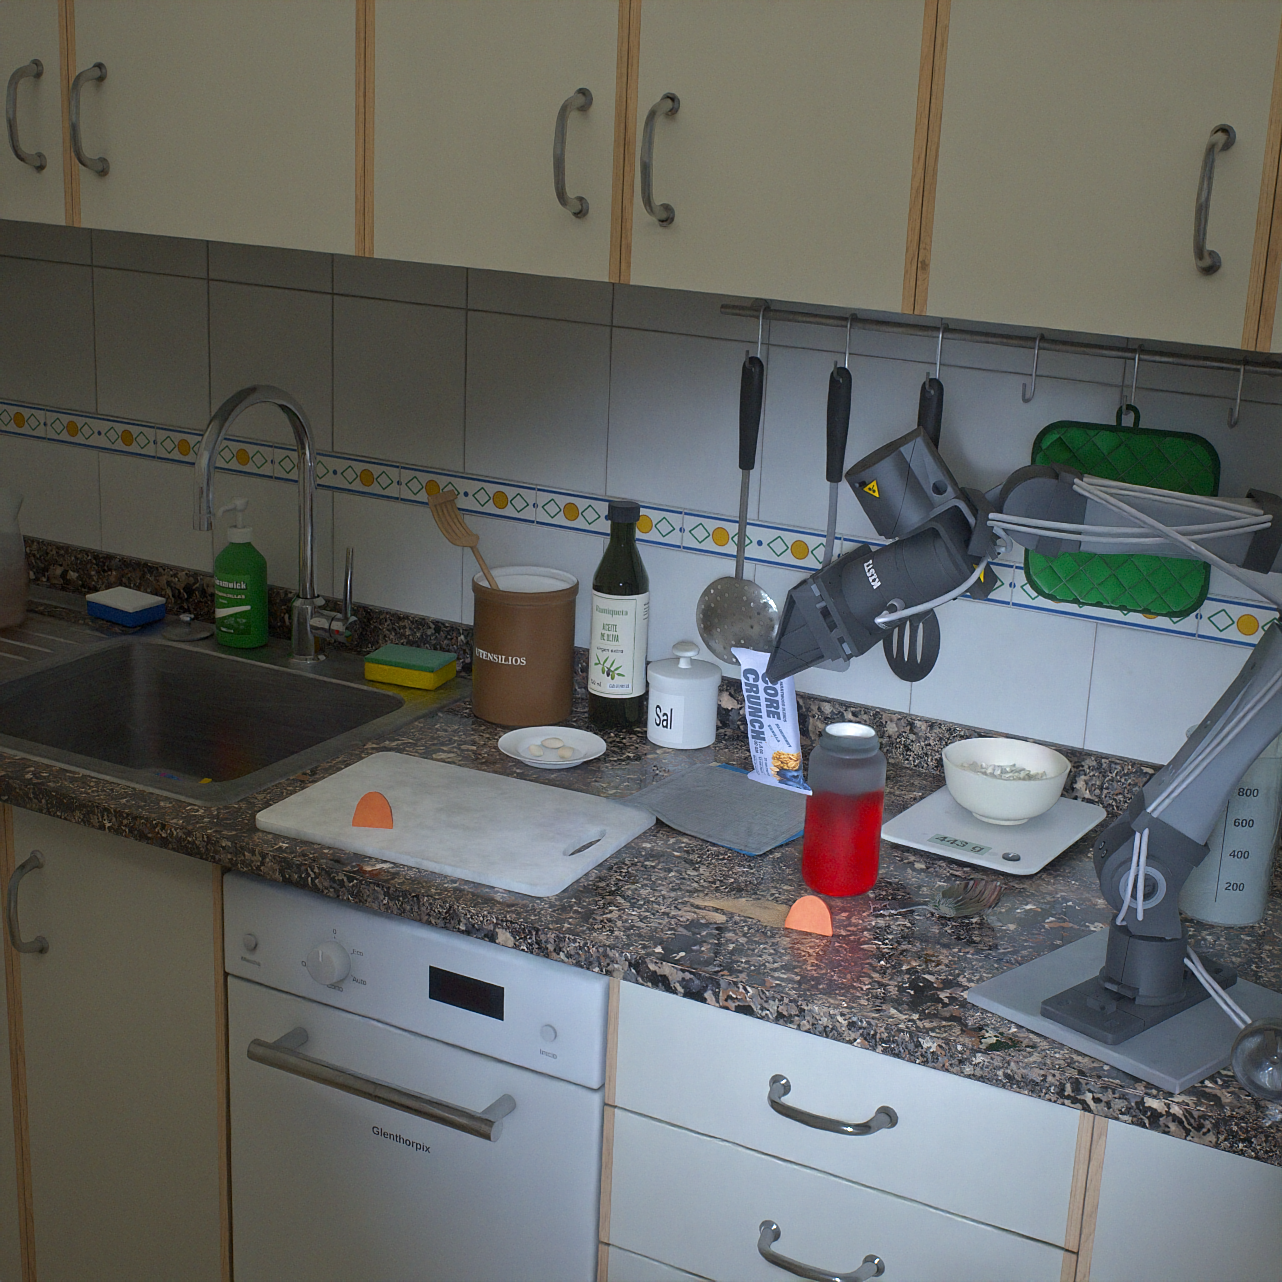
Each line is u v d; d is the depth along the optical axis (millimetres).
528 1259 1943
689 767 2226
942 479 1567
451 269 2412
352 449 2544
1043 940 1824
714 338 2265
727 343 2256
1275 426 1985
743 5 1797
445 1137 1959
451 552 2507
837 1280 1725
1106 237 1687
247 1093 2079
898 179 1764
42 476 2819
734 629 2255
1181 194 1650
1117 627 2111
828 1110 1739
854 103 1768
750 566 2306
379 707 2439
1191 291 1663
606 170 1901
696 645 2287
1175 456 1979
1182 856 1623
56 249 2710
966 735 2209
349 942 1956
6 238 2750
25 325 2770
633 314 2305
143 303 2657
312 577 2504
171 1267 2201
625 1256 1886
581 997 1834
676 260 1887
